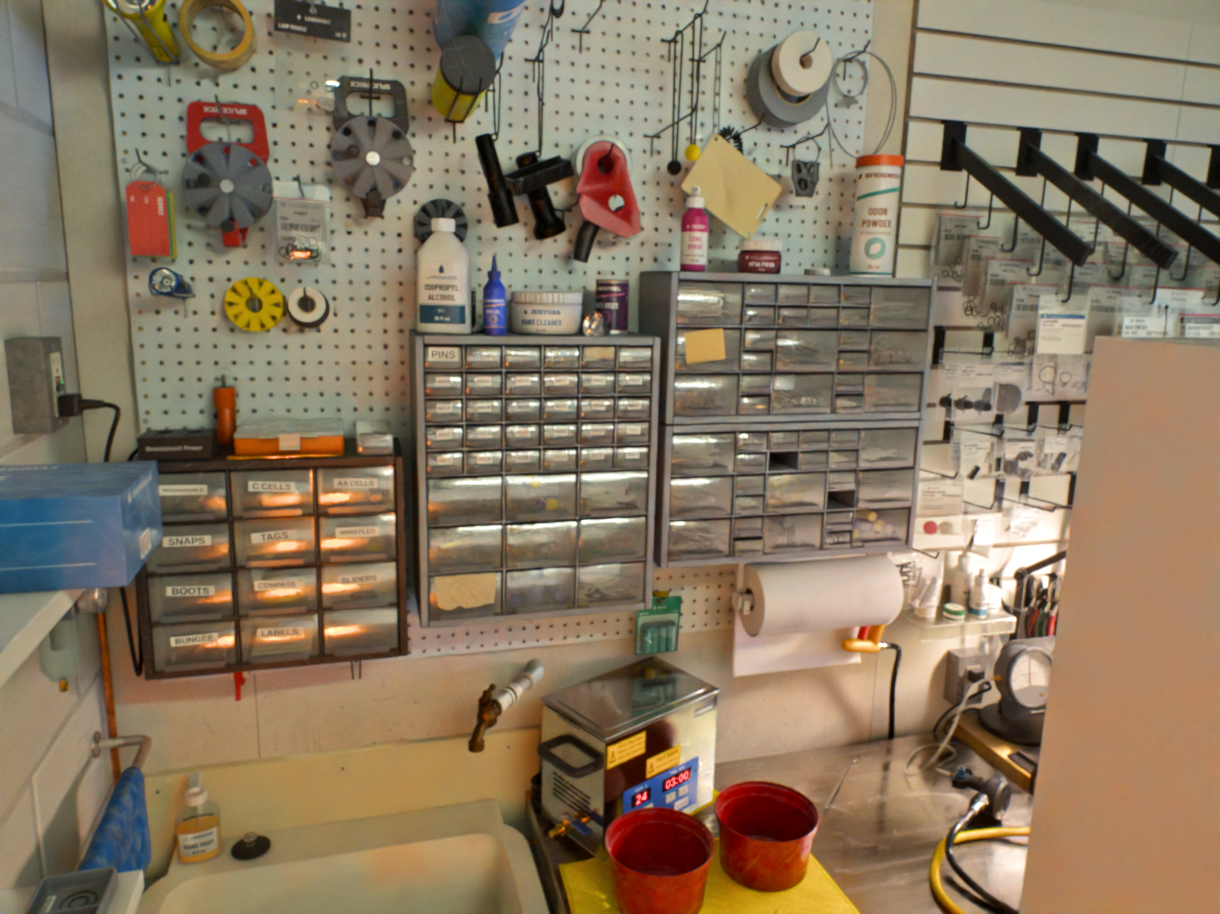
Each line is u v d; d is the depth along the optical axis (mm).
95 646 1342
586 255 1403
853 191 1584
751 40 1475
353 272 1367
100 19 1225
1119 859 857
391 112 1337
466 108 1277
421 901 1503
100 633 1329
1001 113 1640
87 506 604
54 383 1075
